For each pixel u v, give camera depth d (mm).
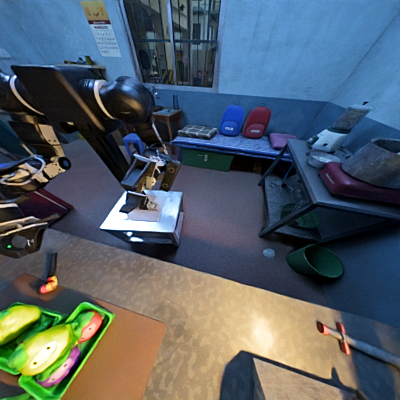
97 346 244
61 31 1604
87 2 1362
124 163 546
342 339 256
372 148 531
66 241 388
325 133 971
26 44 1731
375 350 245
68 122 366
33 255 357
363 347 247
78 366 212
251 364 238
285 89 1548
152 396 211
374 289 686
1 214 274
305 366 239
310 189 708
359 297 736
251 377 228
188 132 1787
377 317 646
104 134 376
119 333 257
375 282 691
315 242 1068
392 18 1048
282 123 1850
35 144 388
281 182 1551
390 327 281
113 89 286
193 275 337
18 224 282
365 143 969
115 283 318
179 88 1805
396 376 235
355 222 873
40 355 180
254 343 257
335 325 280
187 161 2010
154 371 229
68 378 202
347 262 848
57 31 1613
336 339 265
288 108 1692
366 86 1108
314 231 1089
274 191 1389
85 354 220
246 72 1509
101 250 373
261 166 1979
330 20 1119
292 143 1143
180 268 348
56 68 262
